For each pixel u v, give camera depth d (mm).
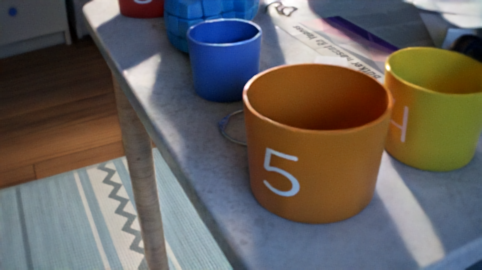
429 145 309
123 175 1206
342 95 318
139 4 566
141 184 759
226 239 280
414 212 289
